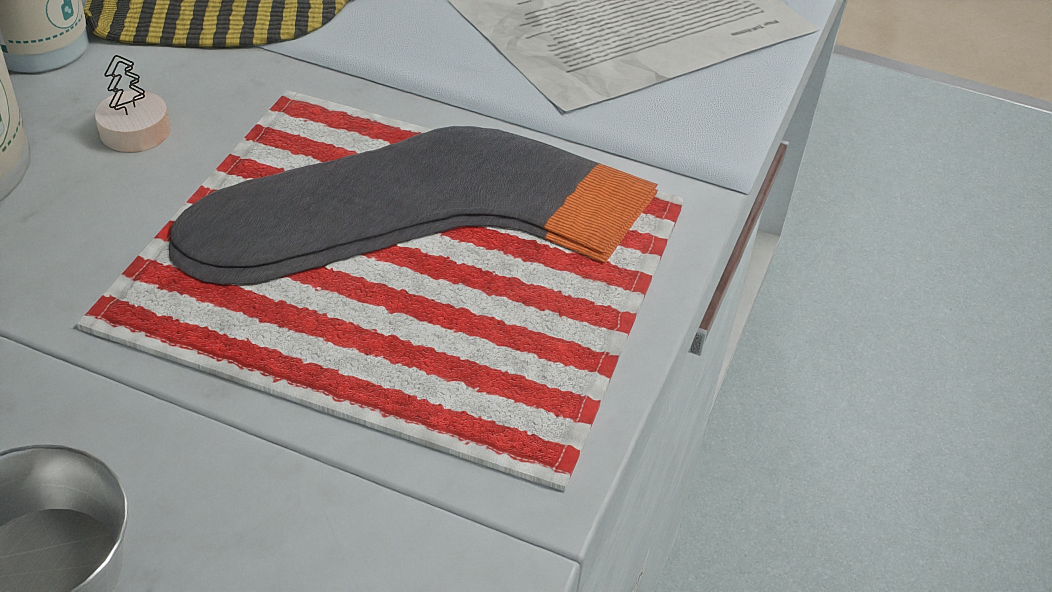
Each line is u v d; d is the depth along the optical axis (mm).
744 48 791
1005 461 1719
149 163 677
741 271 1097
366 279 615
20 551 493
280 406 558
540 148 695
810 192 2130
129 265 612
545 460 540
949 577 1574
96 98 718
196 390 562
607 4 823
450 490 530
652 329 608
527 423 554
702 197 685
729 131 729
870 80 2395
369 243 631
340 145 692
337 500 523
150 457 533
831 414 1763
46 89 721
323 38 775
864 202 2119
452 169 676
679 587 1540
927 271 1999
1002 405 1796
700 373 1029
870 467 1697
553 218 651
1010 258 2035
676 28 807
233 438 543
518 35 788
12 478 494
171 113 711
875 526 1625
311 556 502
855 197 2127
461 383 569
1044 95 2395
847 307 1926
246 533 508
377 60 761
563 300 613
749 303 1750
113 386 561
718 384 1634
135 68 742
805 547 1595
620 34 797
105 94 721
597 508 528
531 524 520
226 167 672
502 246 639
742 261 1071
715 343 1079
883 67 2430
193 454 536
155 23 769
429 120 721
